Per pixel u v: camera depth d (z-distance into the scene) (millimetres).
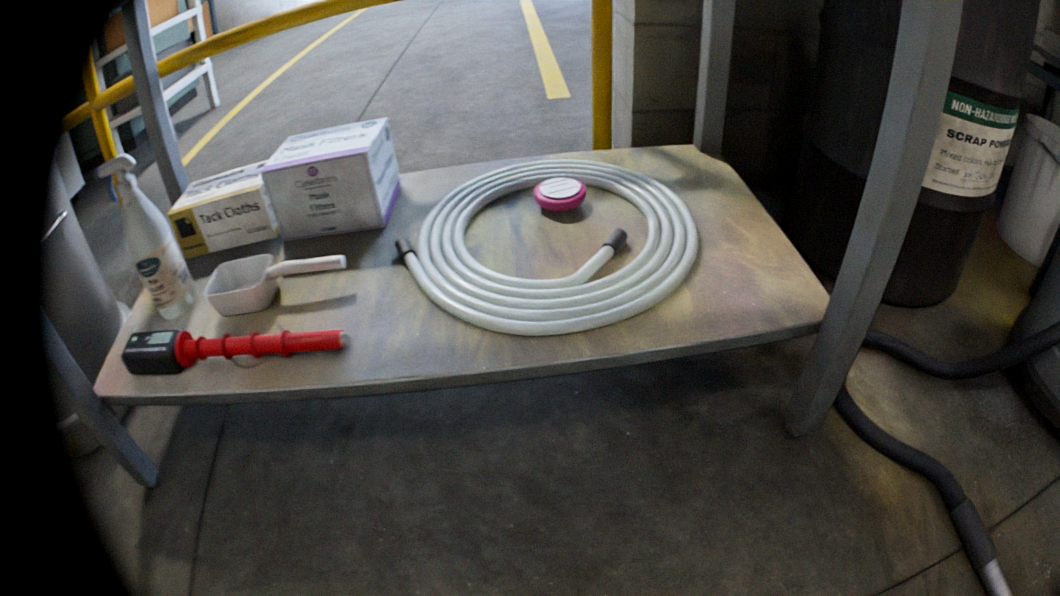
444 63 2208
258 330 586
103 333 619
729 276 671
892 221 455
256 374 526
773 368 808
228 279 634
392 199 809
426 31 2909
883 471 642
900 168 415
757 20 996
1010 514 540
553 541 591
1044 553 464
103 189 1560
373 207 738
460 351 570
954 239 803
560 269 682
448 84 1935
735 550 574
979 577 475
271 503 588
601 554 578
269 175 666
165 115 670
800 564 549
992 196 780
